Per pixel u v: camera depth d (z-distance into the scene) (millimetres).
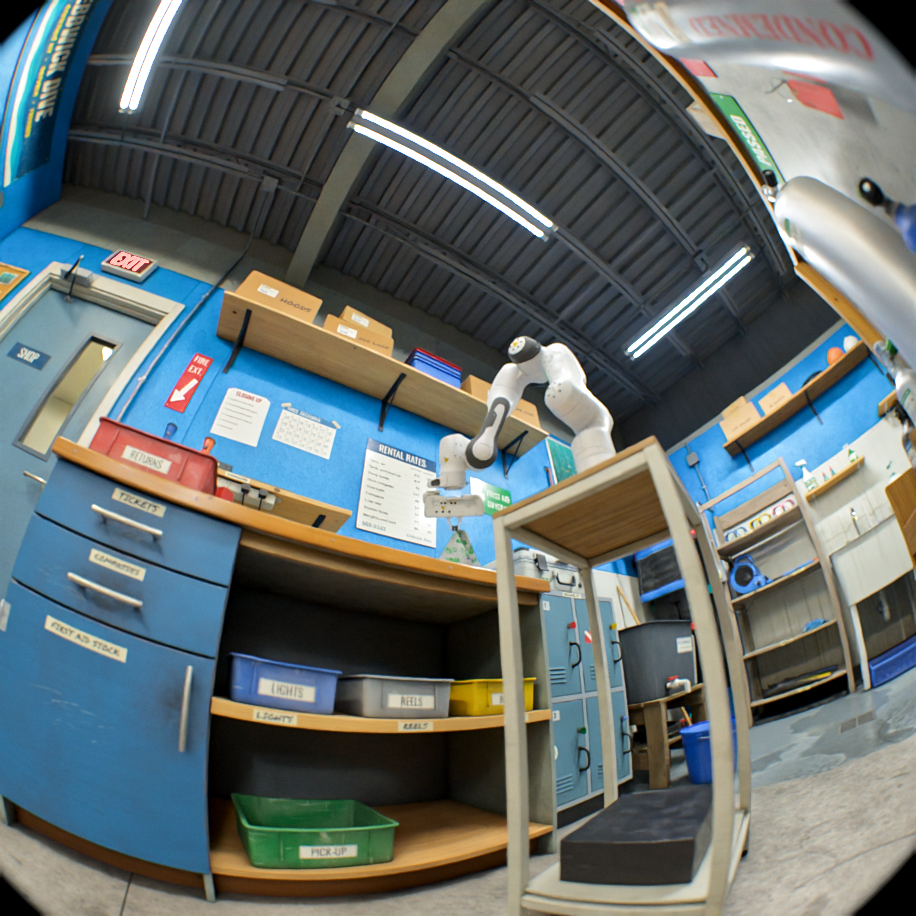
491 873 558
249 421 1516
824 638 1424
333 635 1253
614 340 3072
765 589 1753
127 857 216
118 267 1347
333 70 1318
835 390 1791
